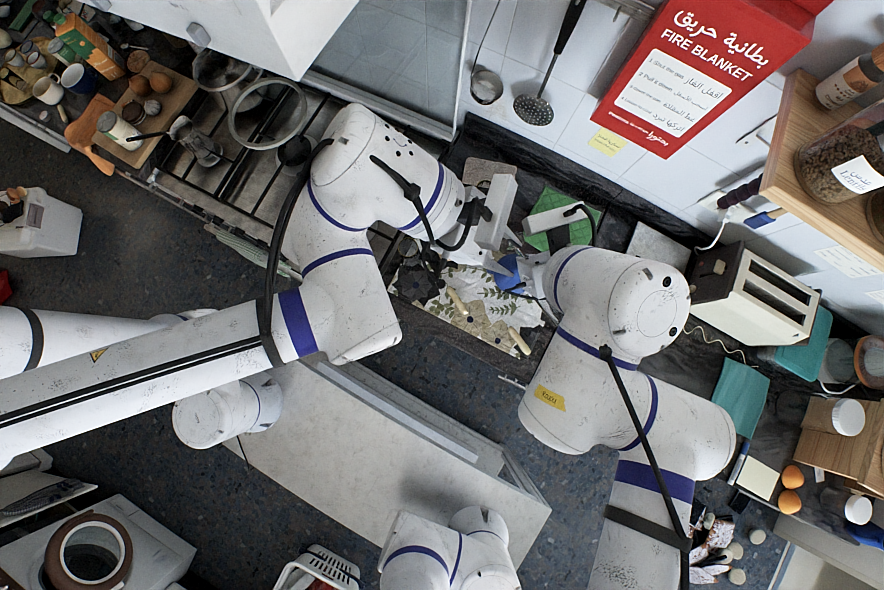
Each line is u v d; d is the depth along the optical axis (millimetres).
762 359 888
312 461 1014
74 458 1703
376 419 1032
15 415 242
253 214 968
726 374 890
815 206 389
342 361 395
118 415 316
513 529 987
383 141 329
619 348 324
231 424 784
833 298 811
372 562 1647
